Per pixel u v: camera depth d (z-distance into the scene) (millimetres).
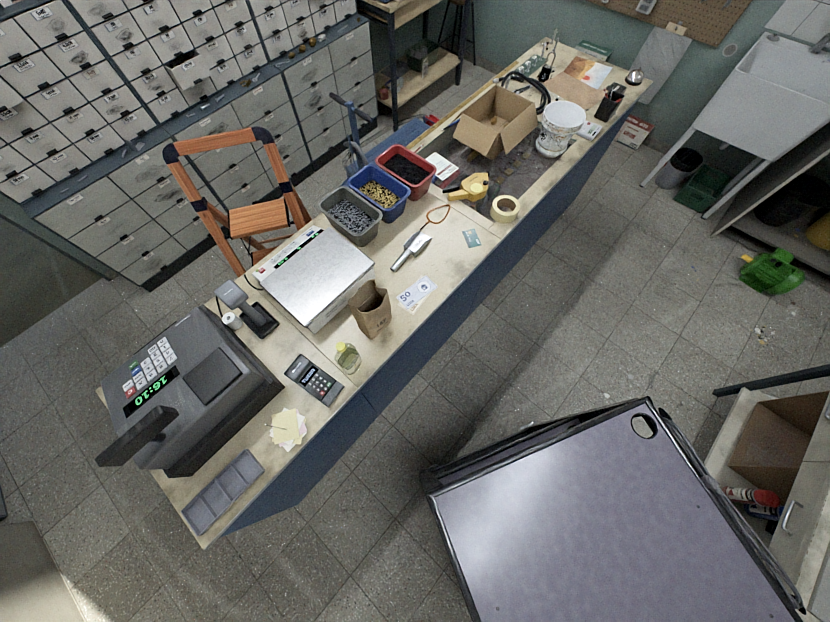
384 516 1679
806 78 1863
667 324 2078
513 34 2848
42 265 2375
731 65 2107
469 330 2091
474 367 1991
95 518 1704
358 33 2196
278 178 1455
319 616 1519
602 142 1707
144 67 1587
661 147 2675
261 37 1882
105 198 1706
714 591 702
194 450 875
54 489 1765
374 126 2884
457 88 3116
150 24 1511
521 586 713
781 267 2034
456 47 3279
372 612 1521
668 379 1934
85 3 1334
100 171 1651
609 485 789
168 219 2018
